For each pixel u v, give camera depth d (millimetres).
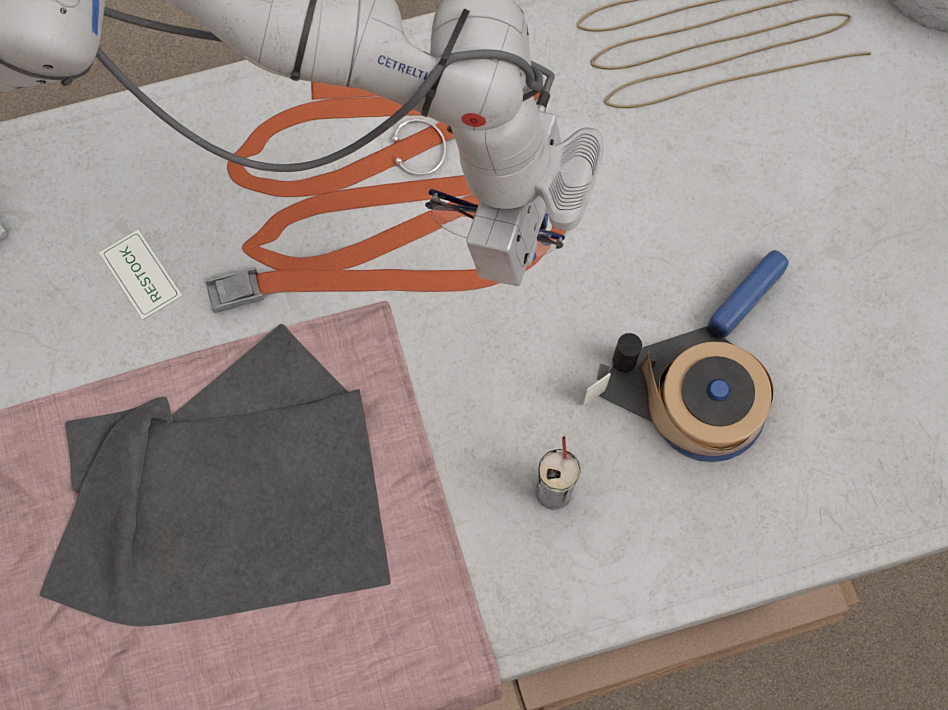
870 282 1598
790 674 2191
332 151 1648
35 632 1475
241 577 1490
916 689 2184
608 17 1704
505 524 1512
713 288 1596
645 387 1556
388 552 1501
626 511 1517
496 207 1223
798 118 1662
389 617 1480
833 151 1649
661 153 1648
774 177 1638
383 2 1043
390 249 1609
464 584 1491
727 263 1605
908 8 1708
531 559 1501
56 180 1636
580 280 1599
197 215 1623
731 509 1518
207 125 1659
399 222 1621
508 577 1495
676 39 1694
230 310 1587
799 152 1648
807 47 1691
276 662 1466
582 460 1534
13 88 1074
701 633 2133
